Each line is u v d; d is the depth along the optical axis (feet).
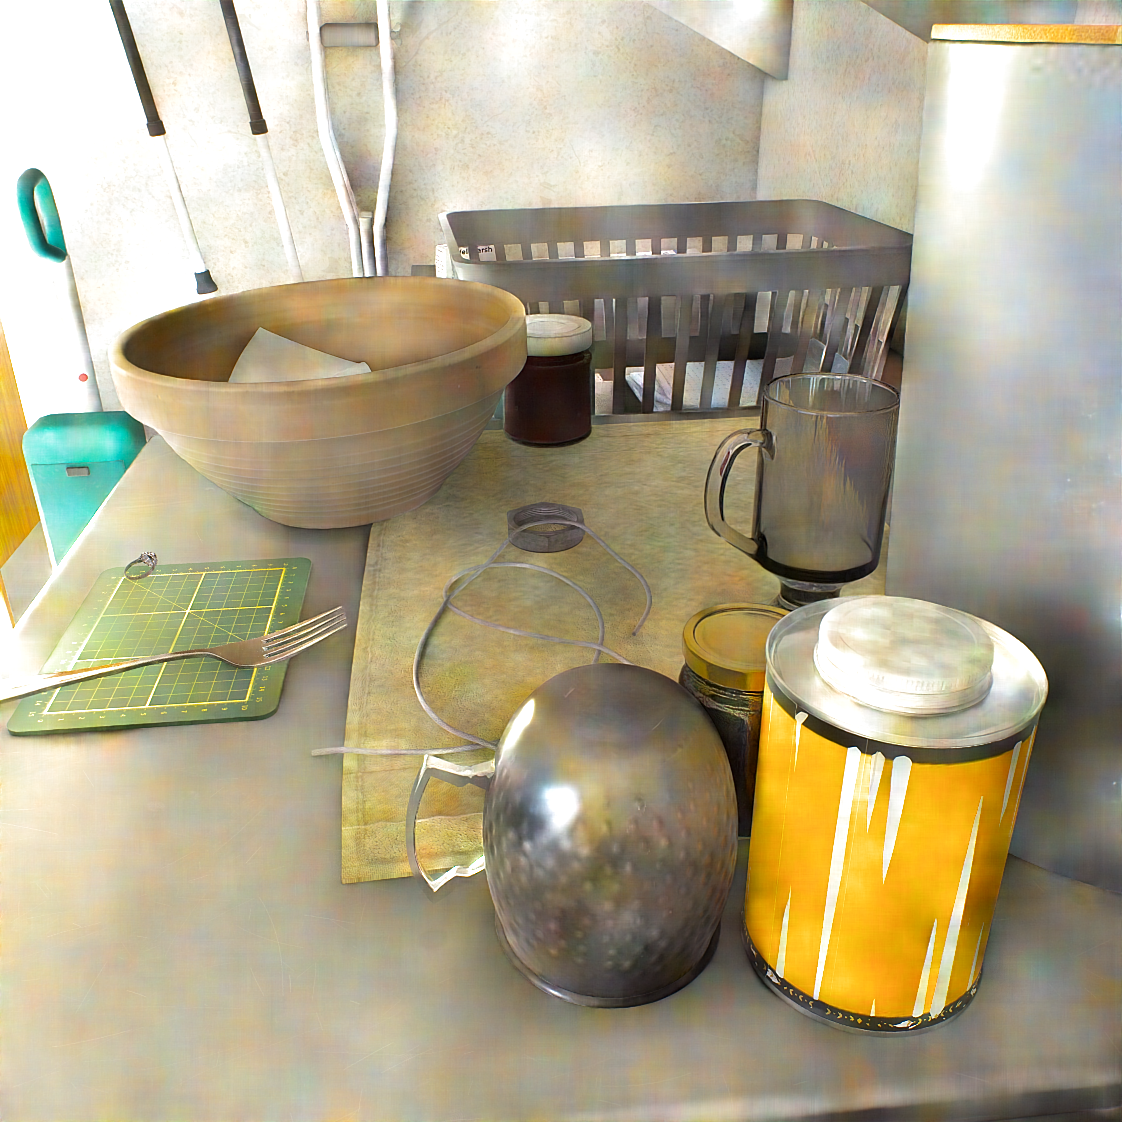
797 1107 1.113
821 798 1.082
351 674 1.845
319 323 2.810
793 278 3.367
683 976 1.244
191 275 6.546
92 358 6.708
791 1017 1.204
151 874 1.421
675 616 2.014
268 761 1.640
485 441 2.896
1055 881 1.392
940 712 1.047
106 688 1.812
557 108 6.335
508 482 2.625
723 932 1.319
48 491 6.353
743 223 4.293
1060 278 1.101
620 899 1.121
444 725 1.692
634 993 1.219
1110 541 1.164
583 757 1.113
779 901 1.184
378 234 6.241
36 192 5.979
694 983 1.249
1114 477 1.134
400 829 1.484
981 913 1.139
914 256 1.373
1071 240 1.078
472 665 1.865
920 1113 1.132
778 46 5.848
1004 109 1.107
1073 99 1.032
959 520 1.321
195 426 2.067
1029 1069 1.142
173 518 2.474
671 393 3.861
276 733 1.706
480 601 2.075
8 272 6.431
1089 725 1.273
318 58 5.801
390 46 5.824
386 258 6.479
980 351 1.220
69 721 1.726
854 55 4.974
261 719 1.739
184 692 1.799
